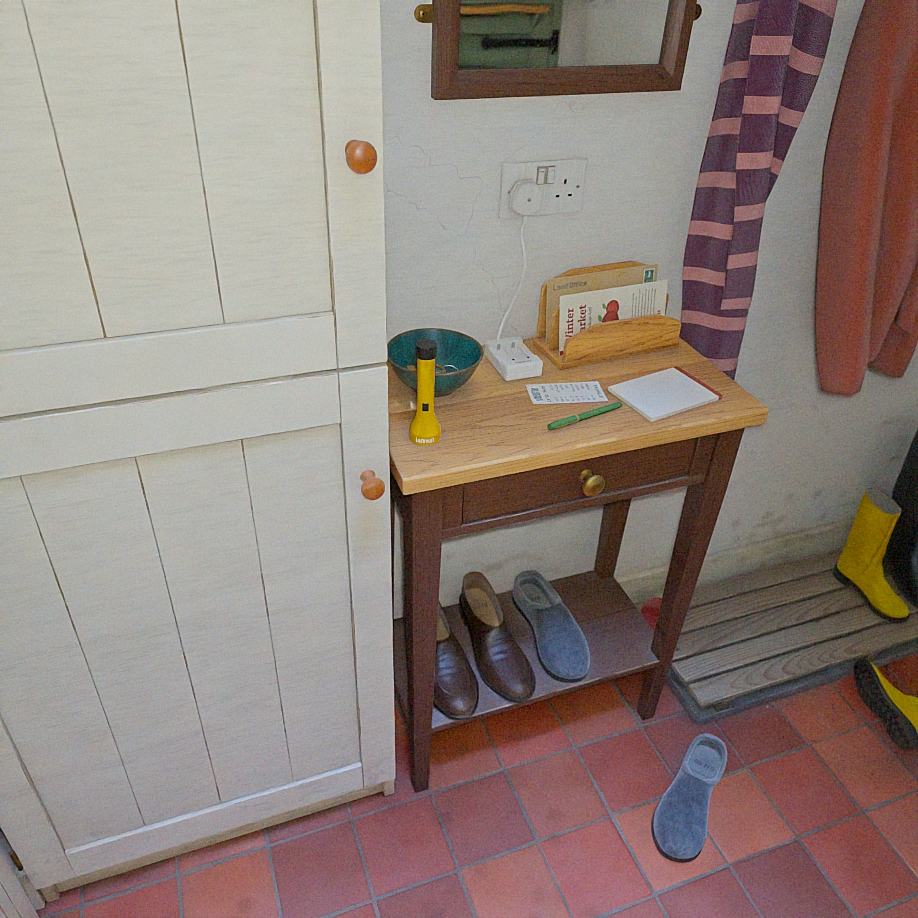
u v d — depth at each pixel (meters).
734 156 1.281
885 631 1.879
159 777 1.271
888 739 1.708
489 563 1.726
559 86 1.162
